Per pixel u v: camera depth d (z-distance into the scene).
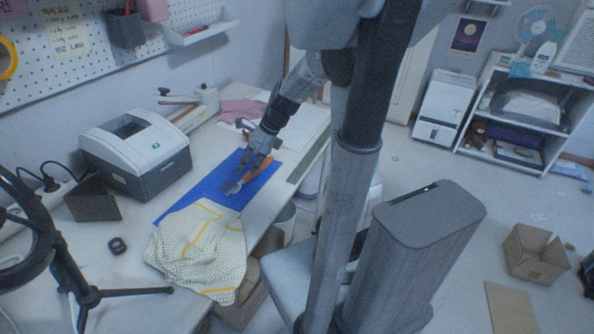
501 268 1.721
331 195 0.395
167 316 0.660
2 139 0.777
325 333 0.616
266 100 1.442
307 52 0.617
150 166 0.860
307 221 1.877
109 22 0.879
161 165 0.896
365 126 0.324
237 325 1.322
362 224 0.667
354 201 0.385
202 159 1.075
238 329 1.340
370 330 0.586
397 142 2.630
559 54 2.070
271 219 0.890
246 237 0.834
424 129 2.551
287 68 2.112
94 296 0.578
